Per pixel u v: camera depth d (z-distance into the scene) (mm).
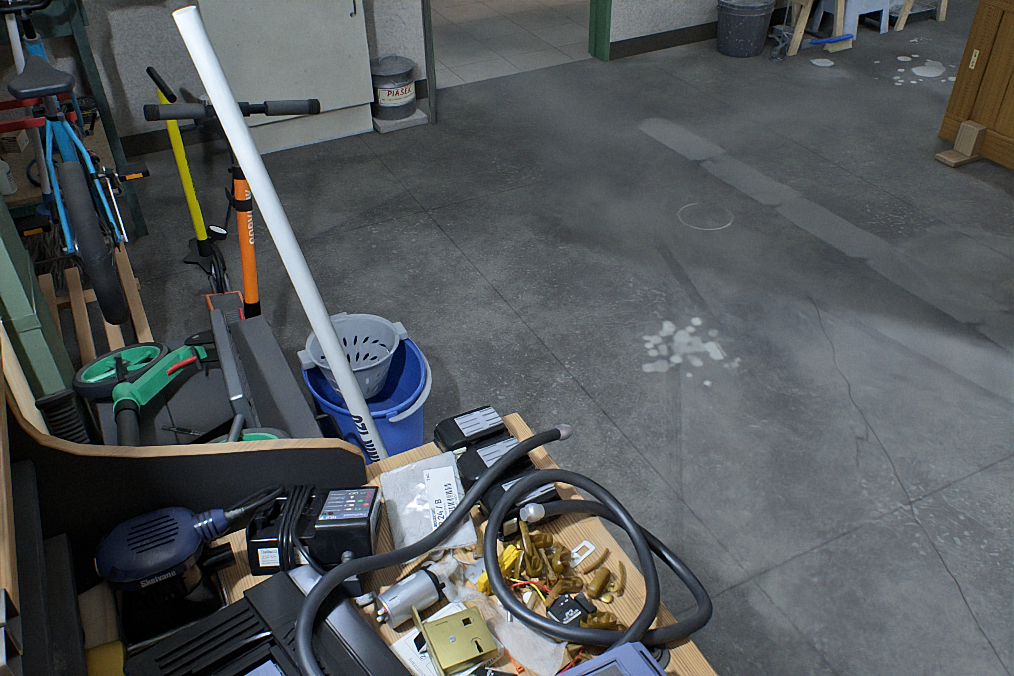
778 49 4343
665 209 3180
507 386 2406
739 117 3816
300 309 2715
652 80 4175
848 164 3439
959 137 3434
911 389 2371
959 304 2675
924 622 1798
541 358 2502
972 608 1824
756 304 2697
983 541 1961
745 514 2030
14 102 2229
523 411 2324
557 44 4597
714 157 3508
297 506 969
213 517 929
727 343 2544
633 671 812
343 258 2948
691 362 2477
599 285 2795
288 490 1027
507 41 4647
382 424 1968
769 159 3487
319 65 3447
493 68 4336
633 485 2107
